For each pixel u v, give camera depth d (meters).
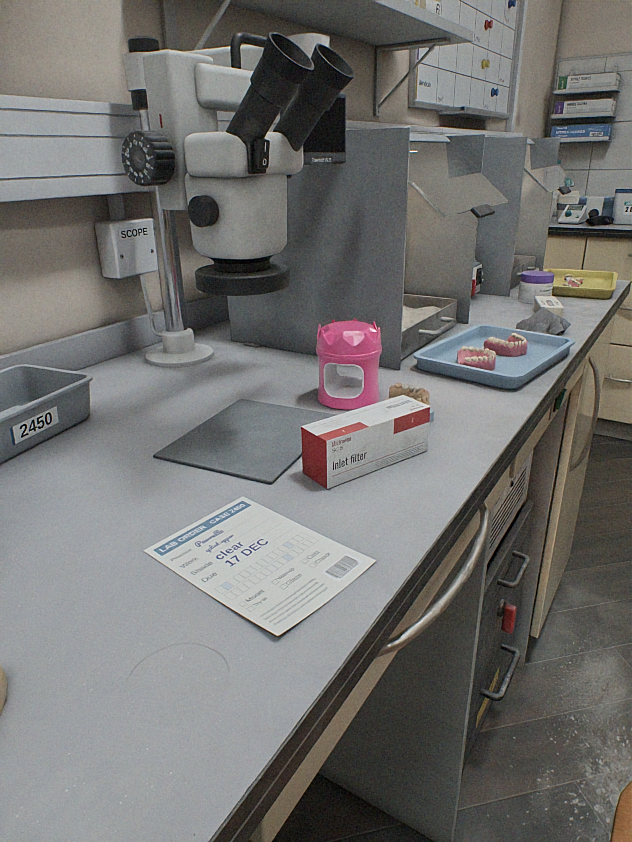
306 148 0.594
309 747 0.337
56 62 0.774
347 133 0.764
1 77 0.721
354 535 0.479
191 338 0.907
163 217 0.828
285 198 0.551
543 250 1.465
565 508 1.379
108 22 0.824
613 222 2.468
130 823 0.274
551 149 1.379
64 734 0.318
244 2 0.993
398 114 1.582
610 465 2.443
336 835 1.132
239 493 0.543
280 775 0.312
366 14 1.095
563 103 2.673
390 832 1.135
